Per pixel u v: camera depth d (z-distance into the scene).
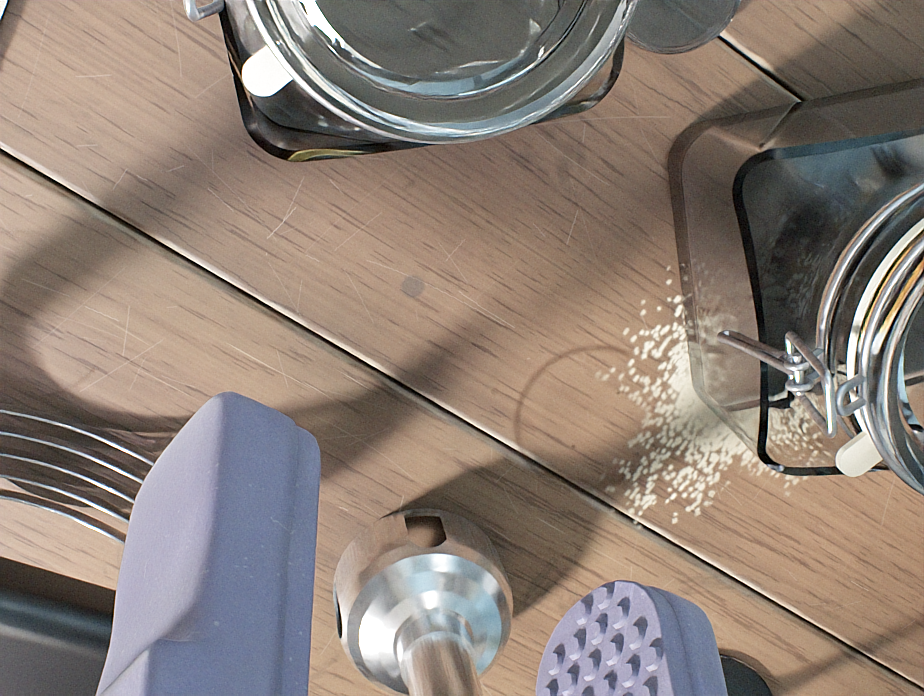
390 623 0.401
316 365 0.410
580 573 0.450
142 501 0.133
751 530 0.456
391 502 0.430
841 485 0.456
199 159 0.383
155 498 0.130
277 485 0.120
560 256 0.411
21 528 0.412
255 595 0.110
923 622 0.481
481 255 0.407
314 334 0.410
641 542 0.450
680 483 0.445
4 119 0.371
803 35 0.401
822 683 0.483
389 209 0.397
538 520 0.441
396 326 0.410
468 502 0.434
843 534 0.463
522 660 0.458
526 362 0.421
